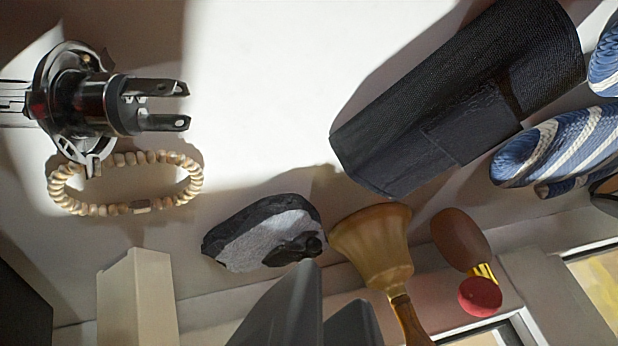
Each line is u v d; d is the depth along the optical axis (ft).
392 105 0.674
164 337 0.818
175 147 0.663
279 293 0.183
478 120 0.653
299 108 0.673
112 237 0.829
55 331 1.108
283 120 0.686
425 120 0.652
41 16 0.434
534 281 1.339
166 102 0.580
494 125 0.681
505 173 1.001
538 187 1.253
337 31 0.565
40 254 0.803
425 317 1.210
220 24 0.503
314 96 0.660
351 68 0.632
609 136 0.982
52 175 0.612
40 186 0.646
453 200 1.205
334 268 1.342
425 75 0.644
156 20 0.475
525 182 1.087
